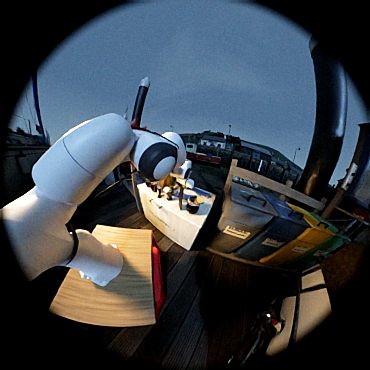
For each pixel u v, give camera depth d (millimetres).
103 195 907
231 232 421
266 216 276
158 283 201
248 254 390
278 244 231
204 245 629
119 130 68
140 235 303
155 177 153
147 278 125
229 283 256
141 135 134
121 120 66
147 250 241
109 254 108
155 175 147
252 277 247
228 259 481
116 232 250
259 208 289
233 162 669
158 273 264
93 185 67
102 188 1067
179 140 223
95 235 163
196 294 200
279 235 226
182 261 465
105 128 50
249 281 224
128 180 1182
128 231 293
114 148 75
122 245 207
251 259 383
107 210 691
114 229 259
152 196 564
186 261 470
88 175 51
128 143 96
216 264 445
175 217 483
